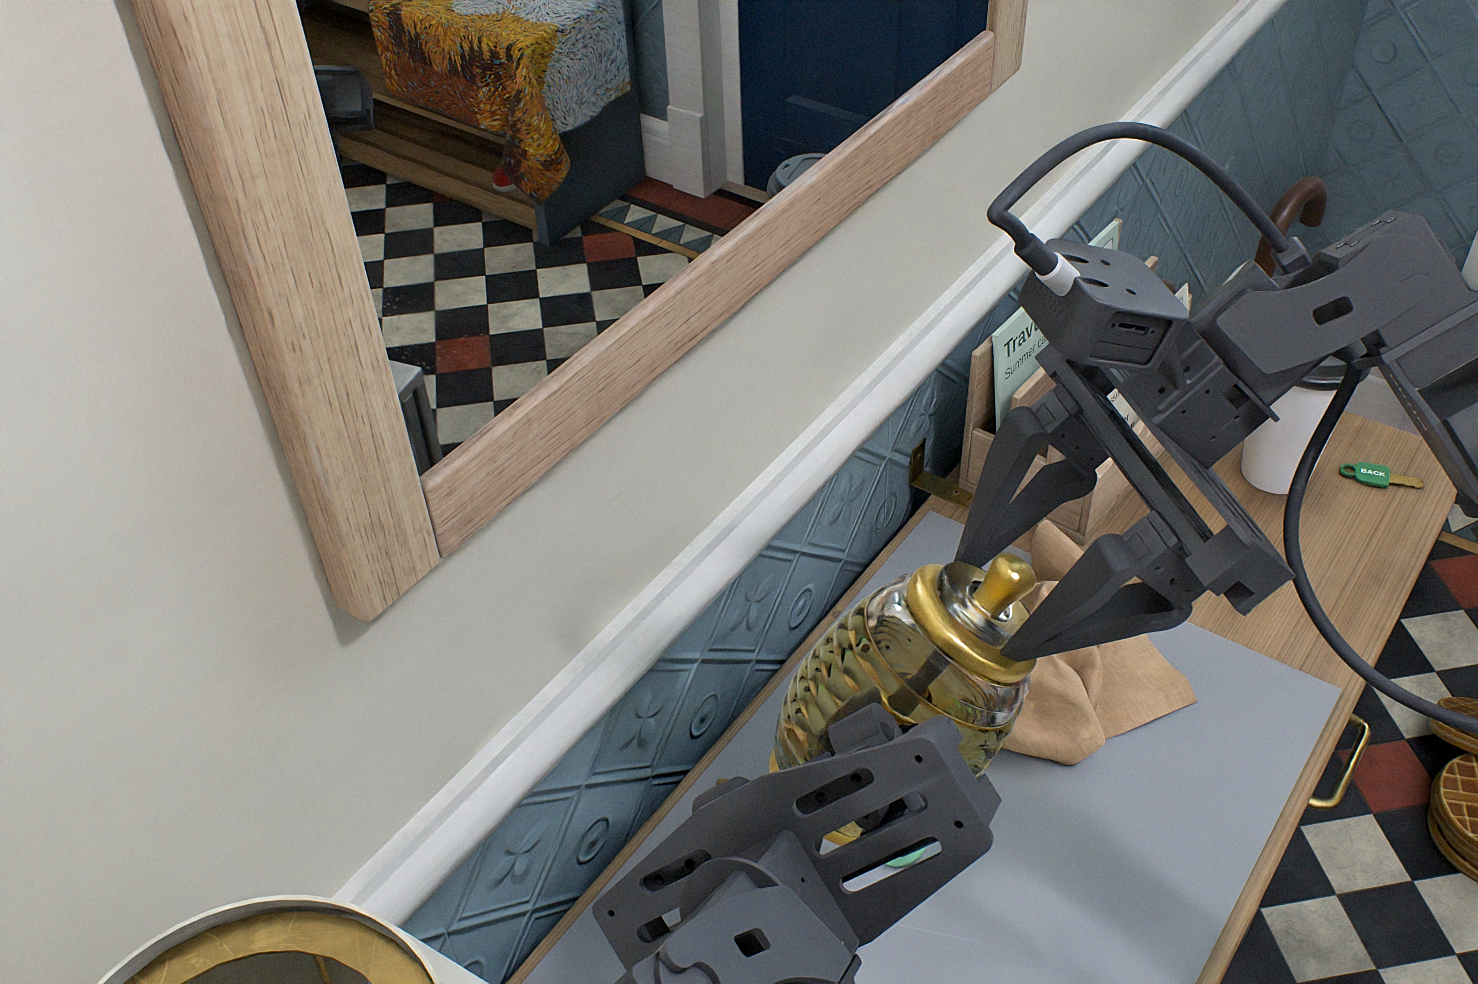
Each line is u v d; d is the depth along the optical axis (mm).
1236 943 908
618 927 503
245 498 586
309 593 641
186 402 541
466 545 728
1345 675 1065
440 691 759
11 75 436
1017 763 1012
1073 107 1222
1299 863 1849
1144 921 917
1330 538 1172
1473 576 2214
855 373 1053
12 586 507
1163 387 542
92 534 528
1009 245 1190
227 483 574
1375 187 2236
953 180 1067
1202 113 1567
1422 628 2138
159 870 629
